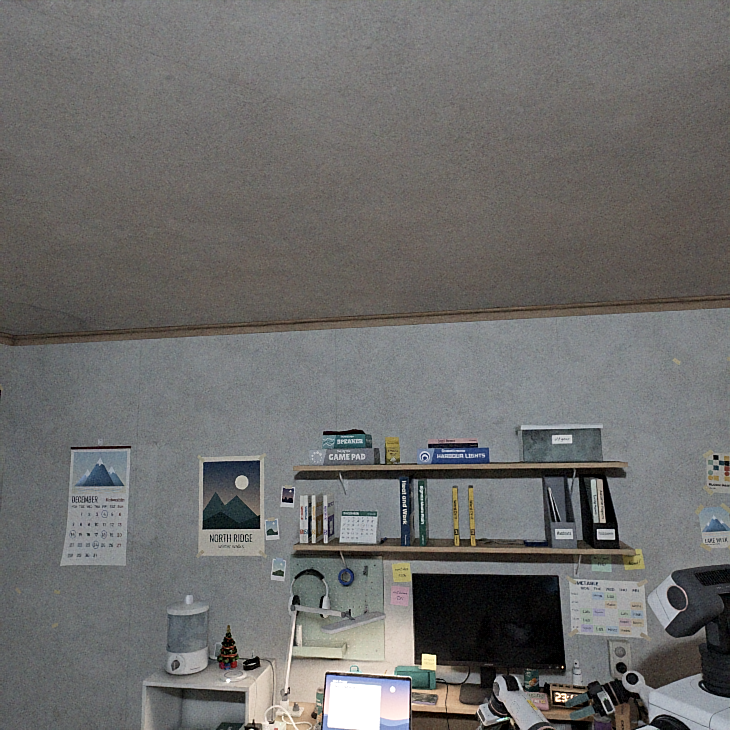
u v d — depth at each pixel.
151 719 2.167
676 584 1.211
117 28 0.779
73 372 2.728
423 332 2.458
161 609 2.487
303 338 2.549
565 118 1.011
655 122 1.028
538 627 2.090
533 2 0.745
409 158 1.141
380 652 2.287
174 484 2.558
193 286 2.001
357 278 1.939
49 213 1.374
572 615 2.196
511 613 2.113
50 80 0.885
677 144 1.105
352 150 1.107
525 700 1.564
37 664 2.551
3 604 2.621
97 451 2.646
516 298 2.237
